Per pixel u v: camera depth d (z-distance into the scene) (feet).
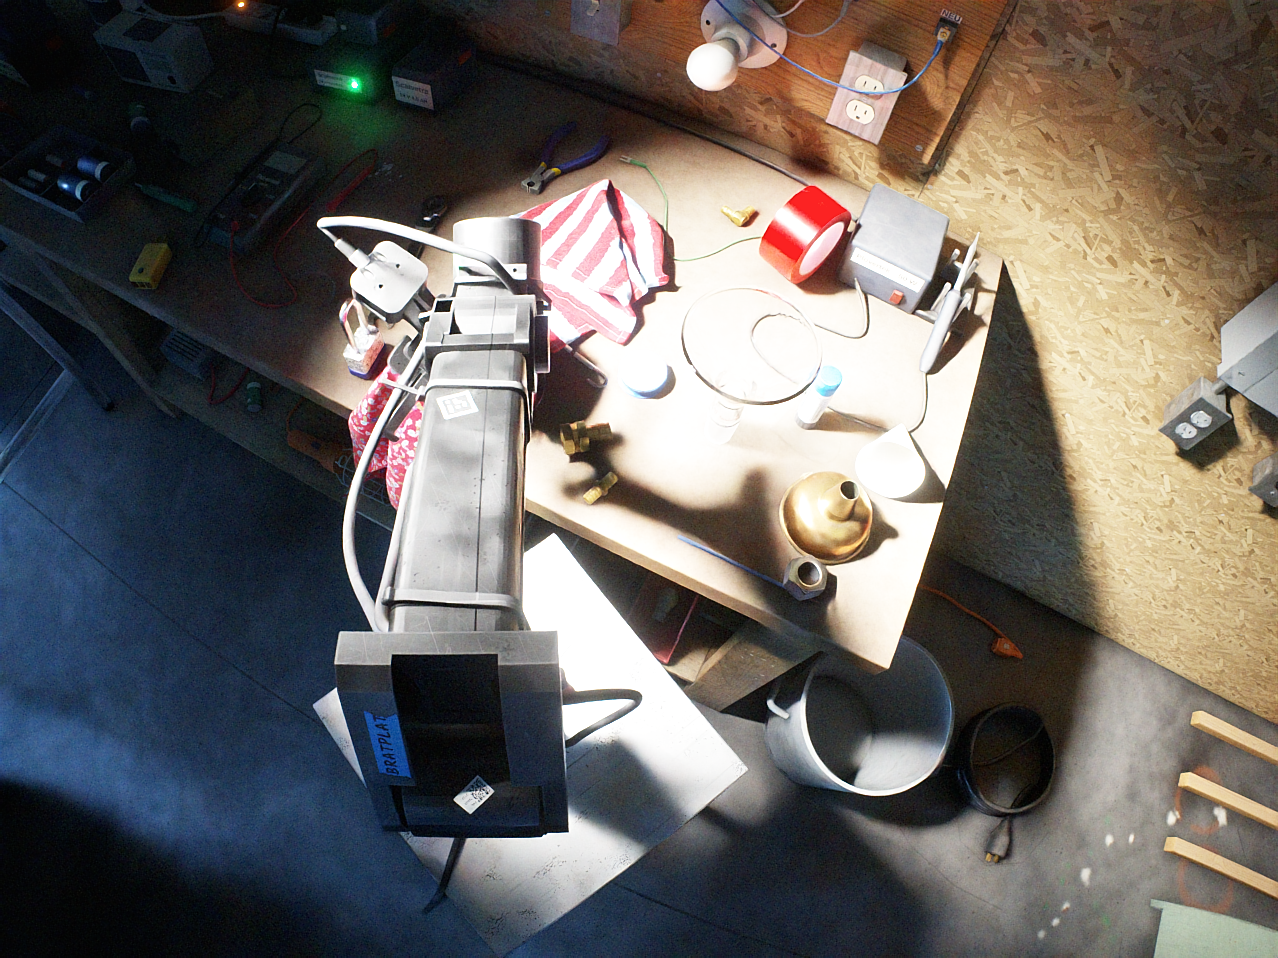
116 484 5.296
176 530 5.216
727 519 2.497
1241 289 2.507
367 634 0.882
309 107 3.144
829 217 2.604
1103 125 2.300
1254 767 5.199
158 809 4.368
